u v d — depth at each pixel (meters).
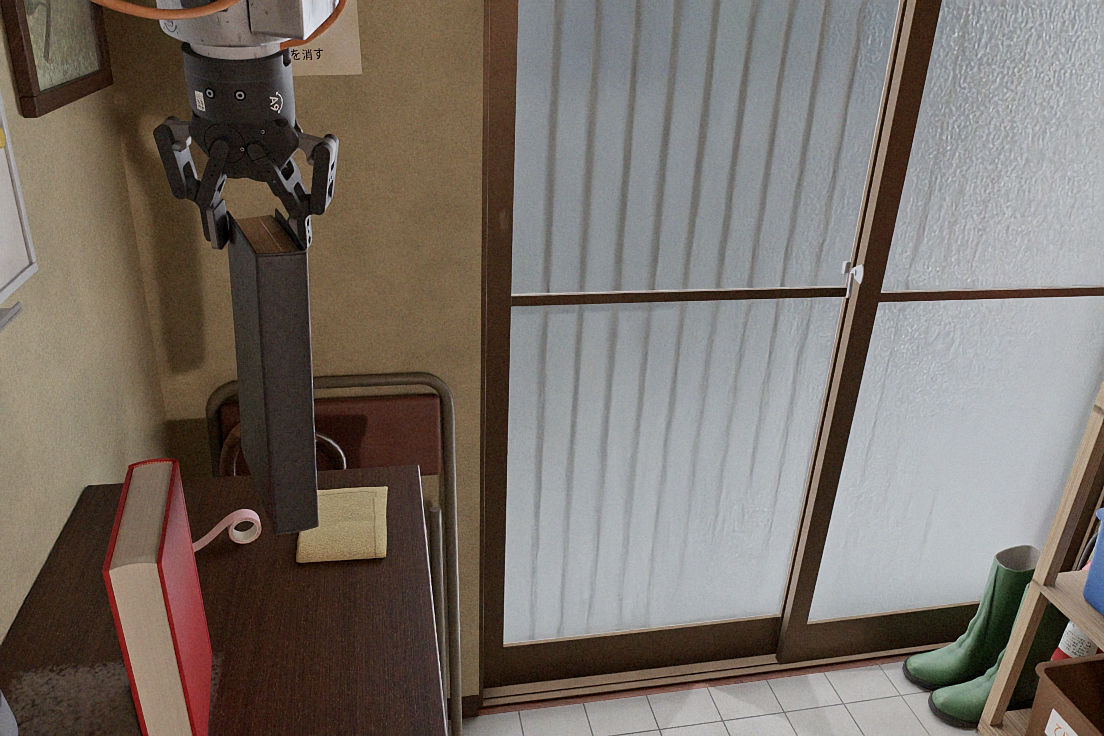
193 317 1.359
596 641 1.921
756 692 1.954
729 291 1.604
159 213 1.280
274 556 0.918
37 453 0.889
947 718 1.875
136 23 1.165
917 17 1.405
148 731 0.632
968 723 1.866
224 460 1.236
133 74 1.192
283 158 0.637
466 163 1.339
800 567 1.895
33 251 0.865
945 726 1.878
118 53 1.177
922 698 1.953
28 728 0.694
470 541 1.653
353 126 1.281
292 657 0.784
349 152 1.297
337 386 1.436
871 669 2.033
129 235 1.255
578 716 1.870
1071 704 1.646
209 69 0.571
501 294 1.514
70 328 1.001
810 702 1.931
